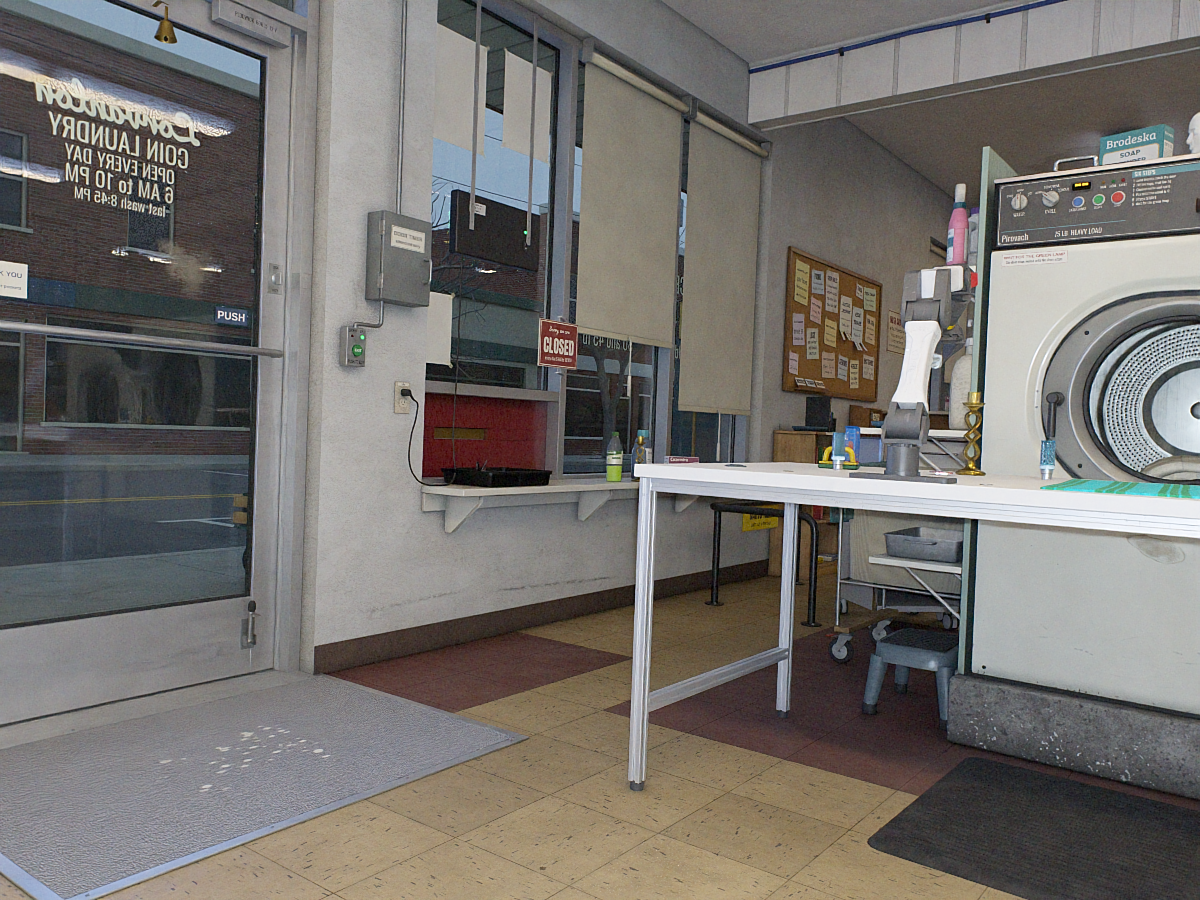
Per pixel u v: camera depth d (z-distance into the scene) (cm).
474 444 387.0
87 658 266.4
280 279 306.5
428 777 225.9
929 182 783.4
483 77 383.5
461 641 365.1
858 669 348.1
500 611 382.3
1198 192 236.4
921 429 184.7
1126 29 417.2
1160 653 240.5
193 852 182.3
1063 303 254.6
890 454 186.1
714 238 517.1
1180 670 237.9
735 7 460.8
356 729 257.4
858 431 249.6
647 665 222.7
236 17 288.3
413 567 344.1
